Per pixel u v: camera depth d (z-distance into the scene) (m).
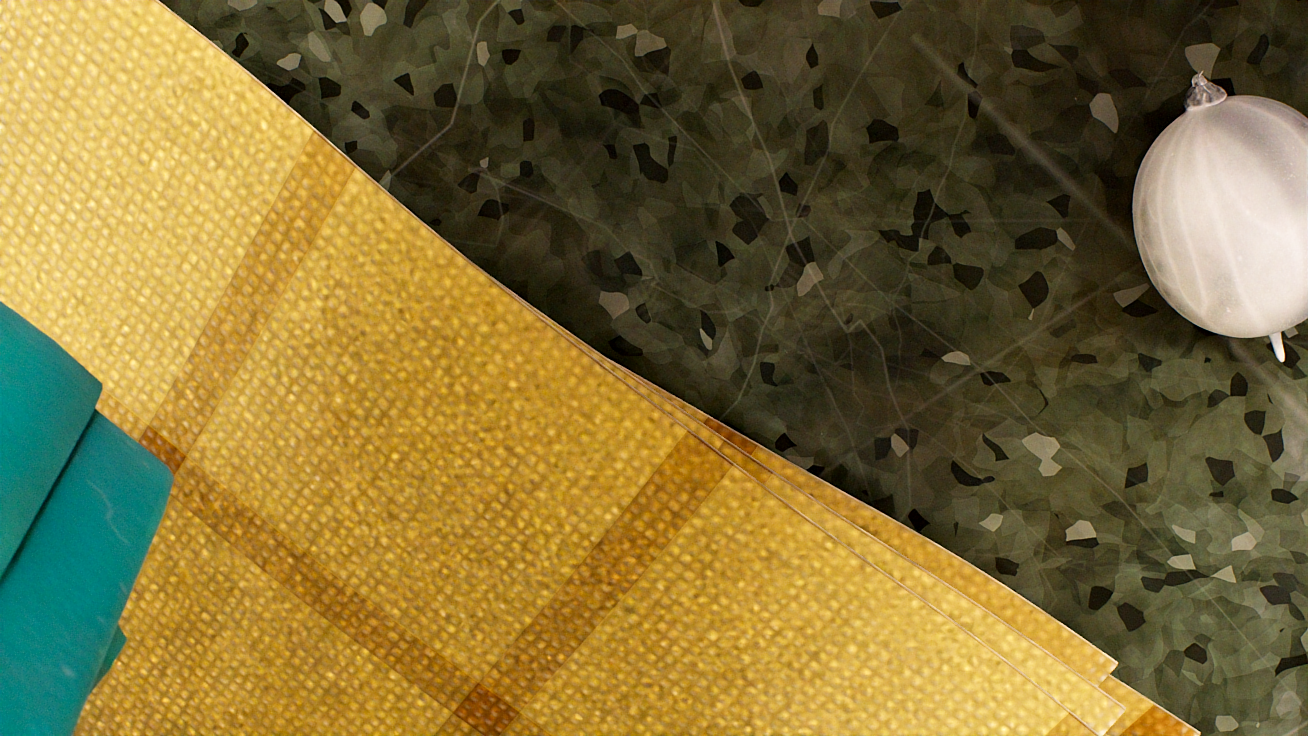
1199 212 0.173
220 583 0.241
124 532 0.053
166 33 0.212
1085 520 0.208
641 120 0.205
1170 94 0.188
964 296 0.203
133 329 0.229
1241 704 0.211
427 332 0.216
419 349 0.218
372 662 0.239
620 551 0.221
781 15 0.196
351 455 0.227
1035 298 0.200
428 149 0.214
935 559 0.213
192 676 0.249
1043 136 0.193
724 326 0.212
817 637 0.217
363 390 0.222
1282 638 0.207
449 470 0.223
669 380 0.217
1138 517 0.206
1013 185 0.196
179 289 0.225
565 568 0.224
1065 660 0.213
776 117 0.201
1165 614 0.210
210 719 0.251
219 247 0.221
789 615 0.217
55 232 0.226
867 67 0.196
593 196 0.211
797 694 0.221
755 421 0.215
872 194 0.201
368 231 0.214
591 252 0.213
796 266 0.207
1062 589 0.212
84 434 0.056
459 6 0.206
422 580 0.232
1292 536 0.202
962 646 0.213
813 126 0.200
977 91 0.194
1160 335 0.198
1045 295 0.200
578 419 0.215
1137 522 0.207
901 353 0.207
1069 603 0.213
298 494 0.232
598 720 0.232
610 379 0.213
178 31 0.212
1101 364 0.201
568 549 0.223
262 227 0.218
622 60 0.203
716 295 0.211
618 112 0.206
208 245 0.221
